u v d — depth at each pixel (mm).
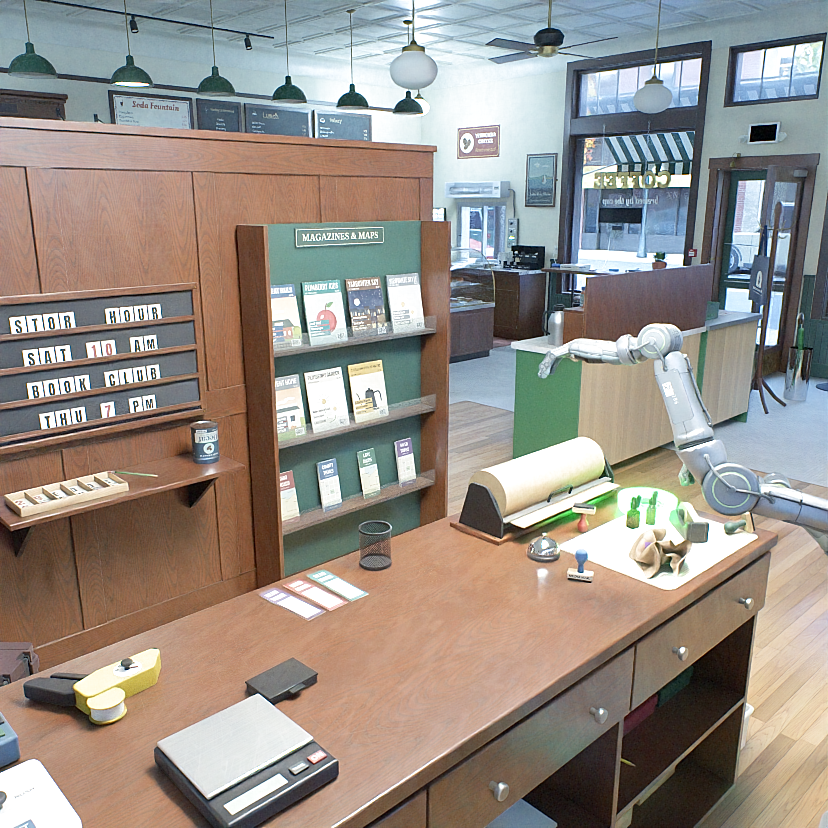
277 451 3276
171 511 3229
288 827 1135
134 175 2860
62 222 2722
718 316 6198
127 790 1207
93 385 2873
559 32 6226
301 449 3593
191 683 1473
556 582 1860
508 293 10326
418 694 1439
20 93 7692
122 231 2869
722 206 8786
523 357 5057
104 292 2821
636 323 5051
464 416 6776
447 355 3870
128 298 2900
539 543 1969
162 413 3082
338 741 1314
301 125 10263
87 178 2750
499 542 2054
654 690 1786
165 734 1333
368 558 1915
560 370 4861
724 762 2346
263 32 8669
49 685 1411
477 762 1352
